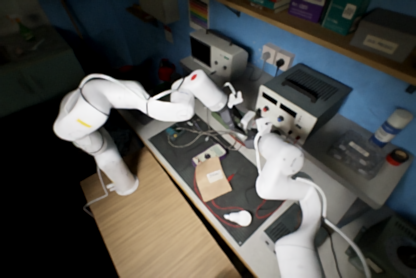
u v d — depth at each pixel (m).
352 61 0.819
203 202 1.031
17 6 1.898
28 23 2.011
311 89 0.837
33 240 1.661
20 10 1.925
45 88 1.899
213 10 1.244
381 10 0.628
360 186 0.742
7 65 1.672
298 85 0.853
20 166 2.119
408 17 0.597
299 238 0.432
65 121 0.601
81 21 2.280
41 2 1.989
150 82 2.789
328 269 0.860
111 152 0.909
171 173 1.138
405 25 0.566
